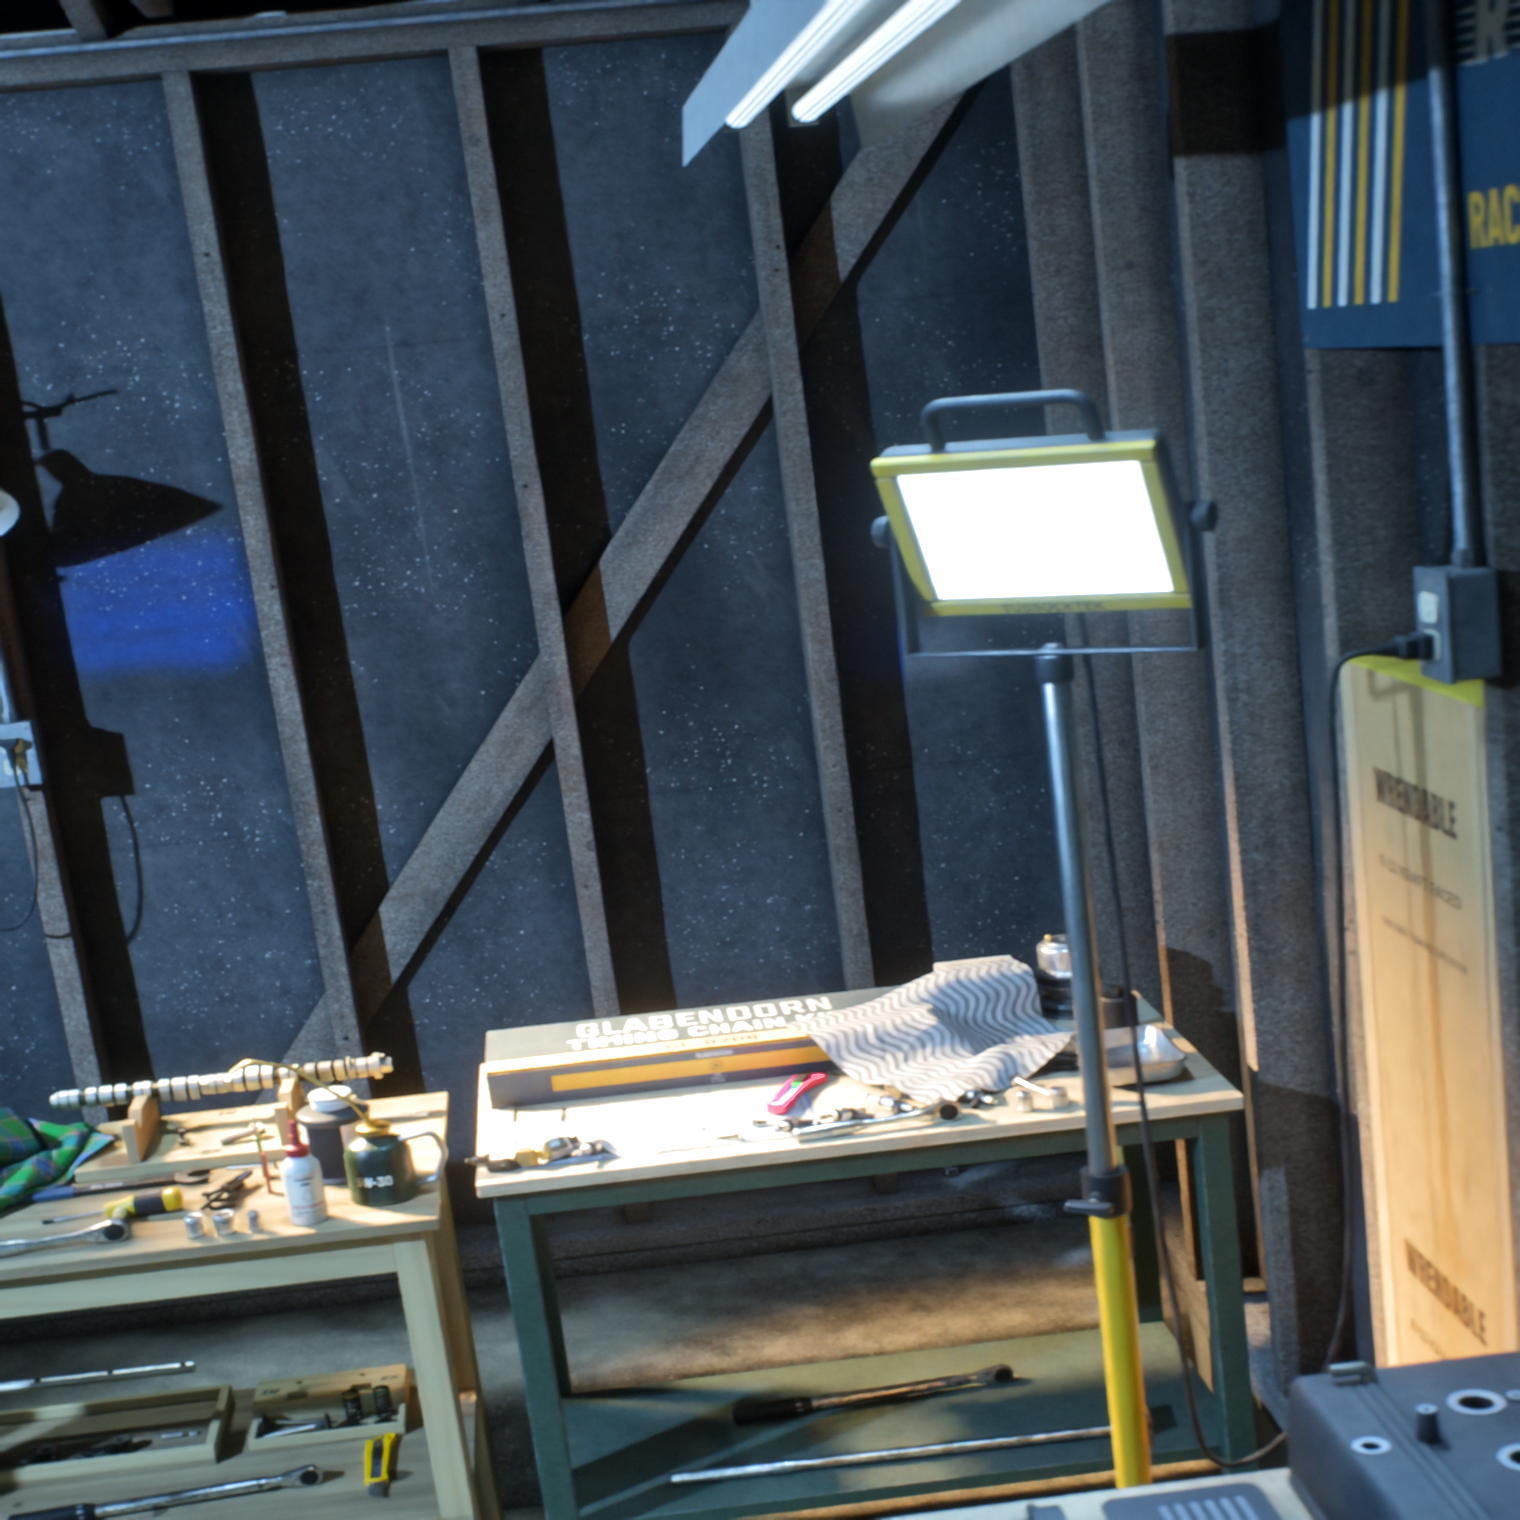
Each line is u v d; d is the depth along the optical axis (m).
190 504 3.668
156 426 3.635
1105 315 3.144
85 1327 3.826
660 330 3.668
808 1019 3.161
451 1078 3.917
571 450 3.698
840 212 3.631
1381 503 2.392
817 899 3.902
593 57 3.568
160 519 3.669
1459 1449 1.753
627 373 3.679
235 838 3.795
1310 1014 2.950
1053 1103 2.866
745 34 1.985
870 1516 3.341
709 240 3.645
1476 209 1.918
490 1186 2.792
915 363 3.713
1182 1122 2.867
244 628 3.718
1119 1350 2.235
